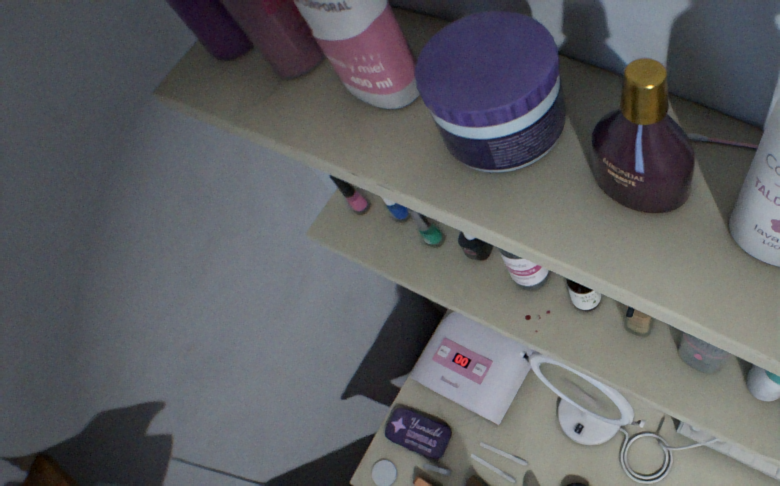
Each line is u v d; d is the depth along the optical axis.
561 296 0.601
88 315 0.590
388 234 0.623
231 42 0.353
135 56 0.503
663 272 0.315
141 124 0.553
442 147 0.339
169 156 0.612
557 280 0.606
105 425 0.676
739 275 0.315
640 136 0.273
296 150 0.342
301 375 1.109
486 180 0.332
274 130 0.347
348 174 0.338
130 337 0.669
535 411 1.075
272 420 1.072
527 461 1.051
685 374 0.578
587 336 0.589
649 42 0.317
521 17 0.291
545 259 0.321
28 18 0.374
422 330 1.551
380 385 1.458
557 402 1.080
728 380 0.576
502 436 1.063
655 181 0.292
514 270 0.552
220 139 0.676
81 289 0.567
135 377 0.702
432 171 0.335
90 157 0.509
